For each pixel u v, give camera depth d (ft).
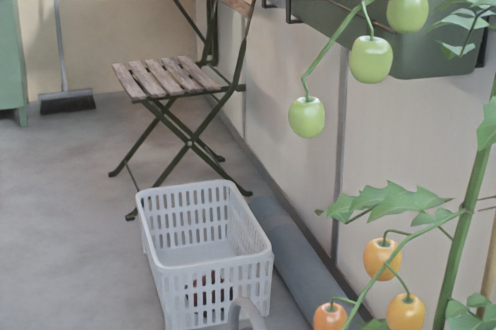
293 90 6.746
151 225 7.175
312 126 1.775
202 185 6.570
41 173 8.399
